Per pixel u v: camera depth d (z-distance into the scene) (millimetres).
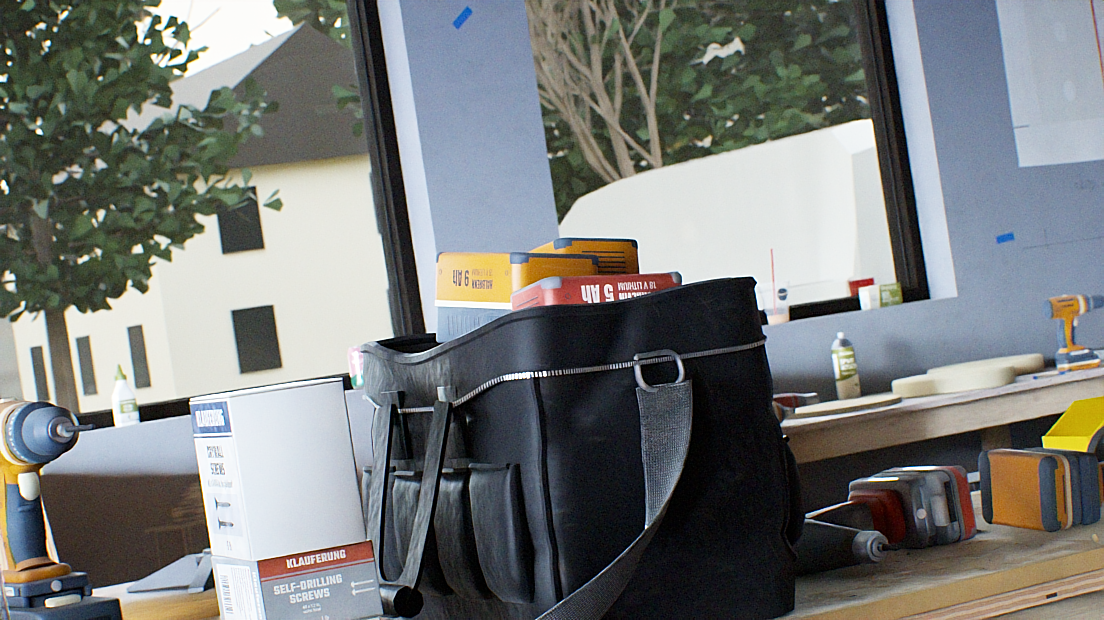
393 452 2113
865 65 7945
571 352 1896
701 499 1940
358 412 6748
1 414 2161
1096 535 2205
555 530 1893
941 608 2029
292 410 1860
